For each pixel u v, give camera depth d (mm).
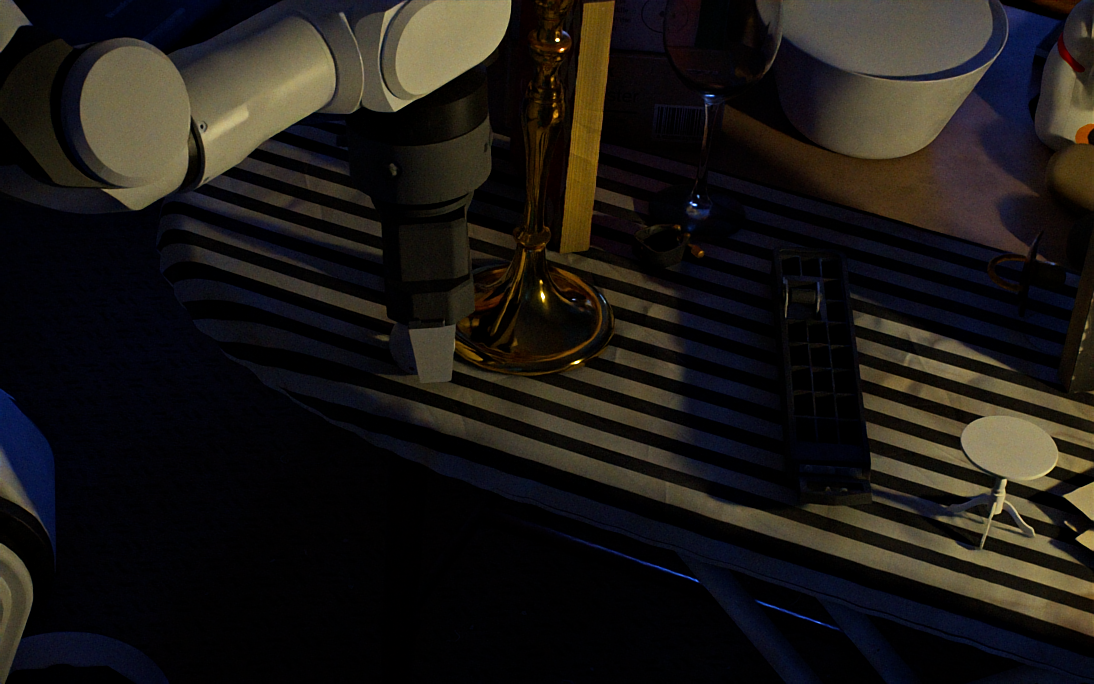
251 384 2904
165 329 2974
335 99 1465
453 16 1478
